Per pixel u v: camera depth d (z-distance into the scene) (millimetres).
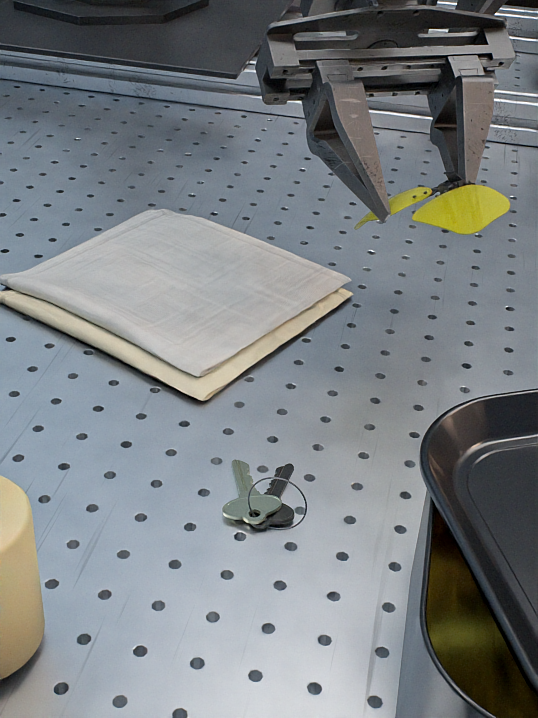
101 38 953
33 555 390
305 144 882
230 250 696
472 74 570
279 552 472
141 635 428
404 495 513
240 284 659
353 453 534
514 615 337
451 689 315
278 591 452
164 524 483
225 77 895
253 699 404
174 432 542
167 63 903
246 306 636
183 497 500
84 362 592
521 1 2984
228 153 858
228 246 701
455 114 593
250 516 486
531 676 308
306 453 532
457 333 638
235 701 403
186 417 553
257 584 454
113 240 709
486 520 387
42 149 845
